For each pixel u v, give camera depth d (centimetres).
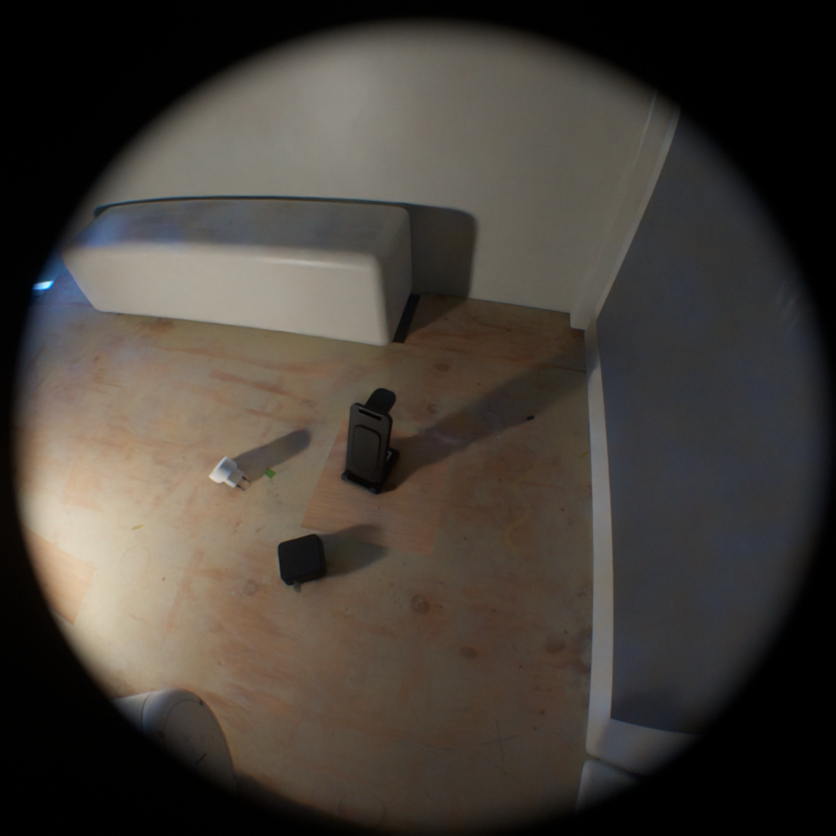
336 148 72.3
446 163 71.1
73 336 92.7
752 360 29.8
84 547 60.0
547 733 46.6
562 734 46.4
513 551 61.3
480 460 70.9
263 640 53.4
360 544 61.9
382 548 61.6
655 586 39.5
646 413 50.3
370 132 68.5
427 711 48.5
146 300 88.1
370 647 53.2
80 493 66.1
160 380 82.5
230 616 55.1
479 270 90.8
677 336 44.4
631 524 48.8
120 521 63.2
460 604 56.7
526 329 91.4
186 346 88.7
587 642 53.3
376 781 43.4
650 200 57.0
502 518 64.5
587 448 72.3
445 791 42.7
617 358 64.8
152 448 72.2
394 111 64.3
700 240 40.5
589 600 56.7
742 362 31.3
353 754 45.3
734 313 33.1
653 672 35.3
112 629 52.6
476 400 79.0
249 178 80.8
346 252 68.9
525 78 55.2
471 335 90.2
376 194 79.6
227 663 51.3
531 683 50.4
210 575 58.6
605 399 67.7
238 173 80.0
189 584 57.6
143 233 76.8
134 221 81.1
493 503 66.0
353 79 60.2
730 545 29.0
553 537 62.6
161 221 79.6
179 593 56.7
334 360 85.5
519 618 55.5
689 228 43.4
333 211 78.1
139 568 58.6
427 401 78.8
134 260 76.9
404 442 73.1
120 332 92.6
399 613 56.0
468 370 83.7
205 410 77.5
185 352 87.5
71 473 68.5
